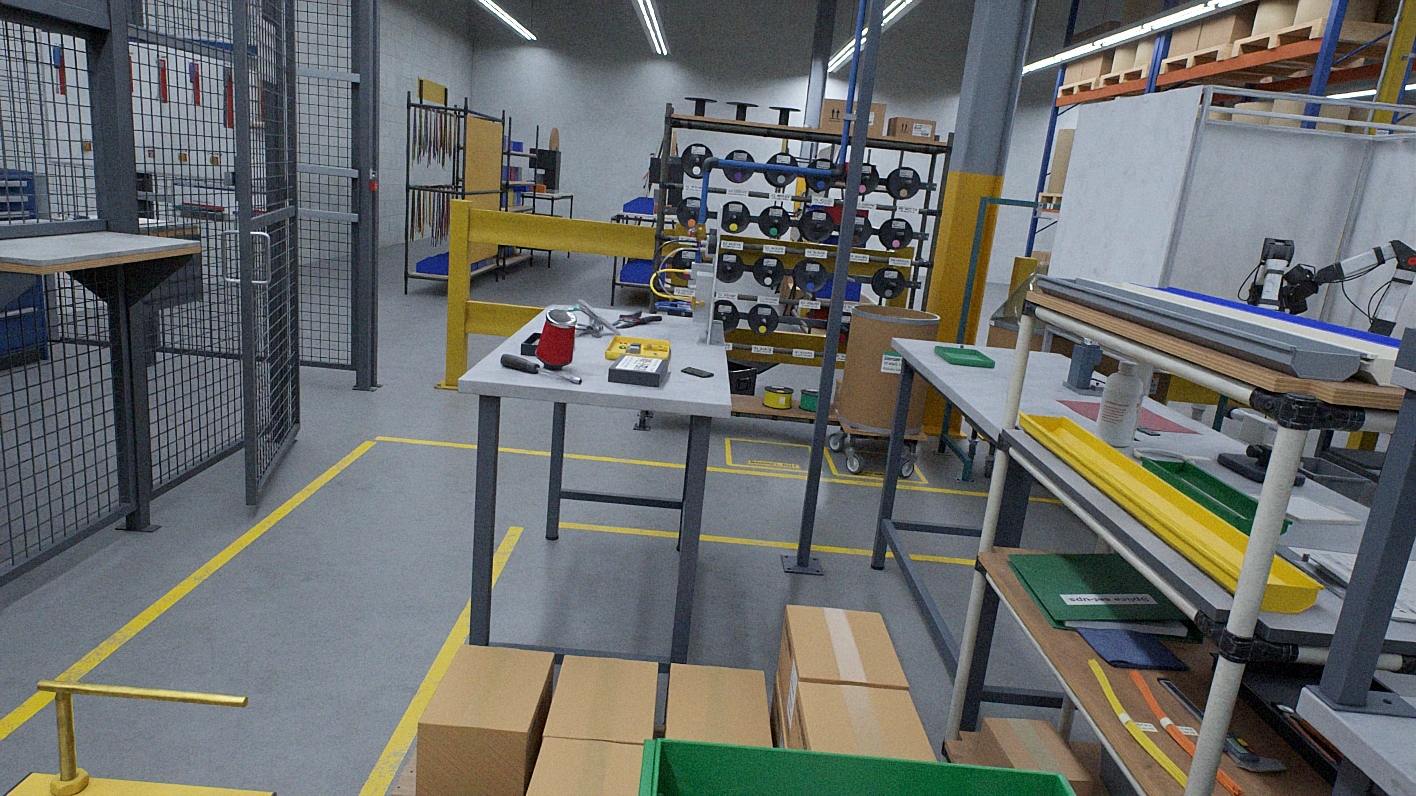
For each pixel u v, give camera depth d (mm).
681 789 578
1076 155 3896
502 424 4590
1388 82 4467
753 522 3614
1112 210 3556
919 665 2639
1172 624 1636
